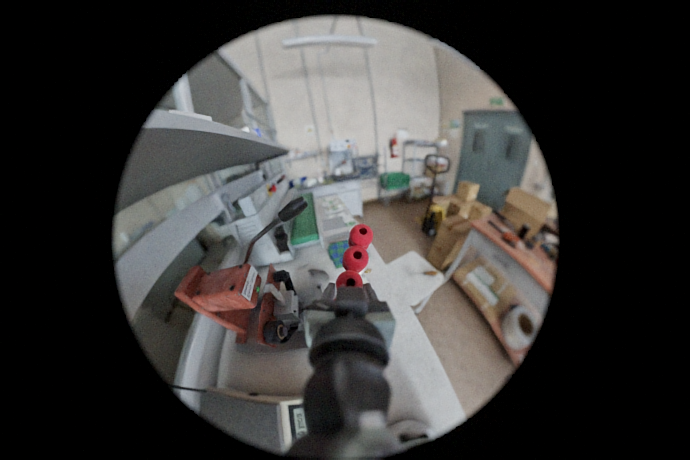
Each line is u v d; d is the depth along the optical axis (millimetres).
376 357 60
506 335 395
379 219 2386
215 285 211
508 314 477
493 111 767
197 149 134
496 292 676
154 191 155
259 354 293
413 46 839
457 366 519
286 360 282
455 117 1575
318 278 525
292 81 1304
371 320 89
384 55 1076
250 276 250
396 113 1895
